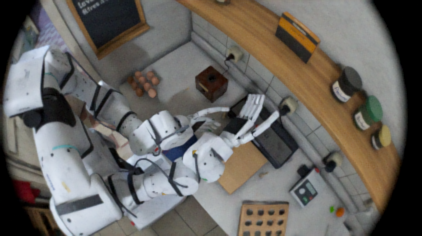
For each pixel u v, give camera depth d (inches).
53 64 15.24
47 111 11.18
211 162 19.33
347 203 27.30
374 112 11.64
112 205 10.98
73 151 11.34
